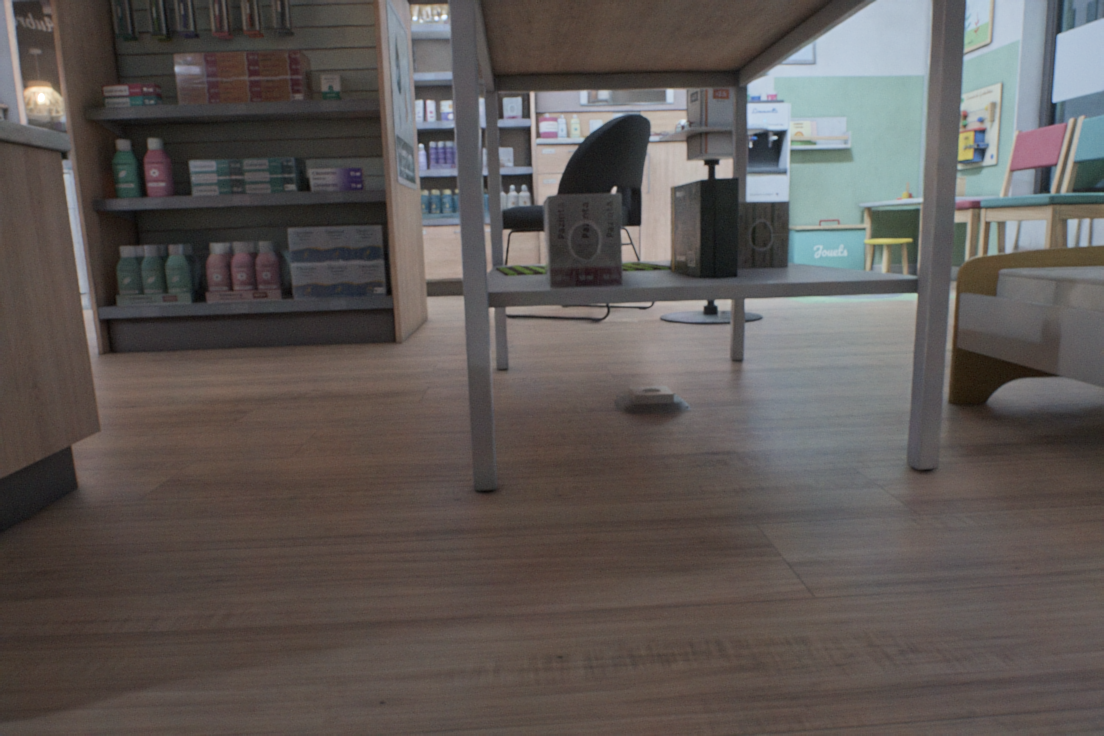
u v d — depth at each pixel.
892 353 2.021
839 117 4.731
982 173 4.197
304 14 2.592
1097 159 3.173
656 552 0.813
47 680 0.598
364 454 1.218
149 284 2.456
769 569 0.763
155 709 0.558
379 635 0.658
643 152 3.039
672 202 1.291
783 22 1.408
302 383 1.847
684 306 3.436
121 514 0.973
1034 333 1.180
